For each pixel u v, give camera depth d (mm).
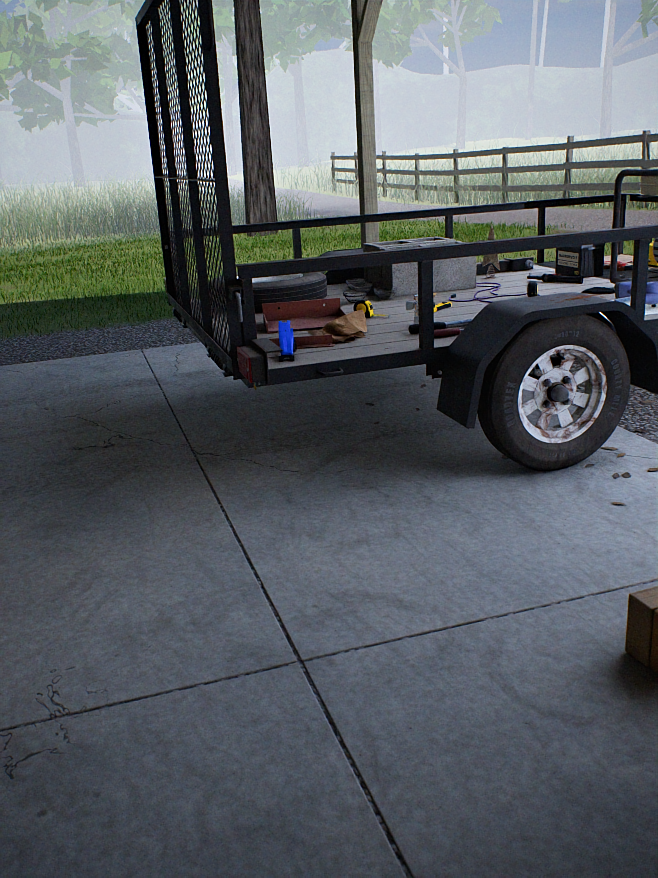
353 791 1440
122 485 2872
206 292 2940
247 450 3140
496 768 1473
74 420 3639
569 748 1511
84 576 2251
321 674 1768
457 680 1721
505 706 1633
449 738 1555
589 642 1823
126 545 2419
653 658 1704
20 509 2721
